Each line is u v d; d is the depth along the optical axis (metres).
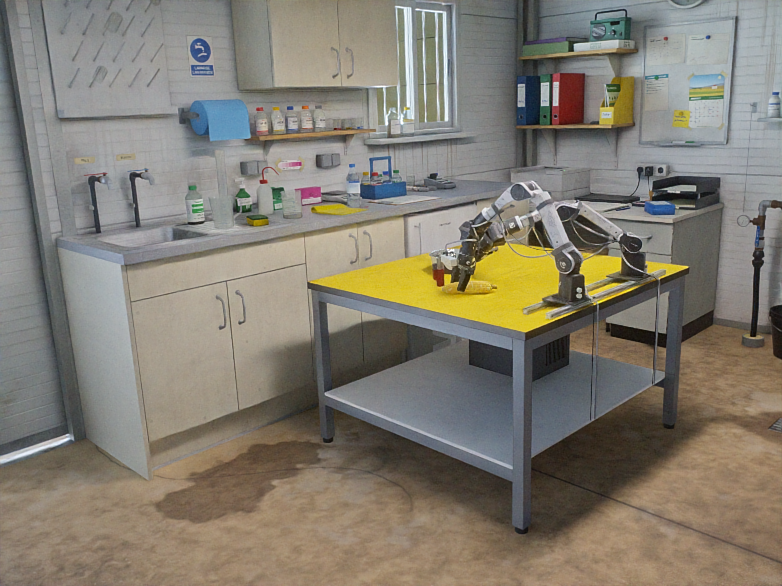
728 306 4.400
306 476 2.816
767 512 2.456
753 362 3.825
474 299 2.577
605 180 4.806
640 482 2.678
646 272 2.705
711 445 2.940
